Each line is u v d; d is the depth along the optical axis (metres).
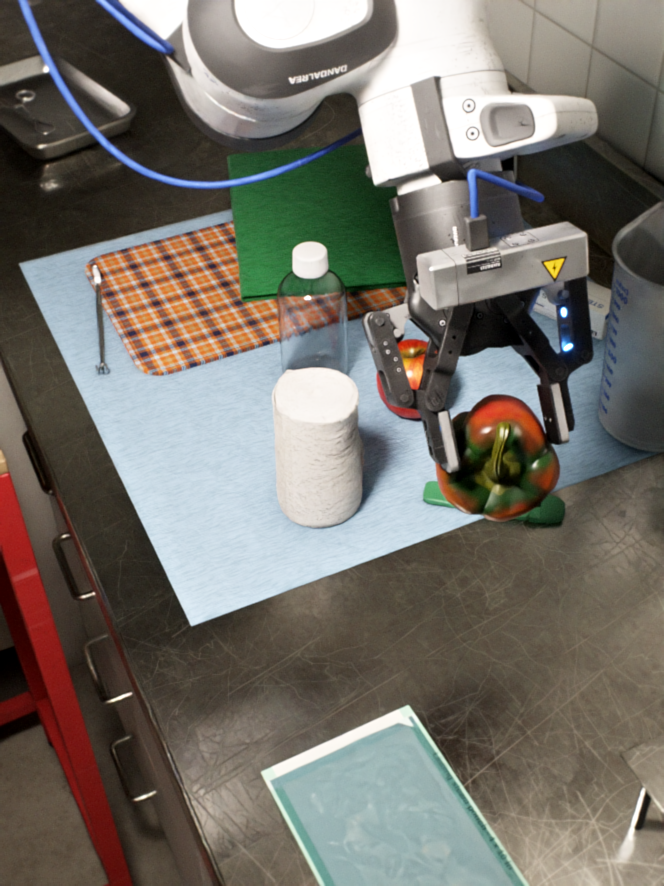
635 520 0.919
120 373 1.073
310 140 1.399
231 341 1.099
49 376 1.072
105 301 1.152
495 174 0.653
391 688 0.806
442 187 0.648
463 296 0.614
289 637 0.841
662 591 0.865
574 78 1.200
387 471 0.967
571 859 0.709
